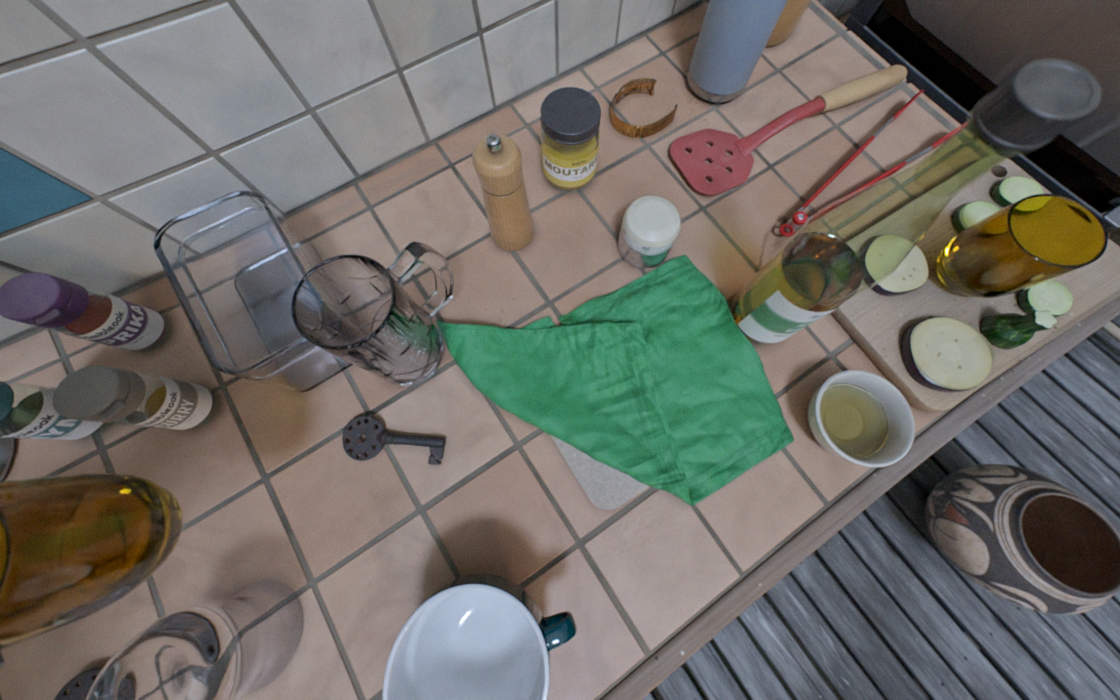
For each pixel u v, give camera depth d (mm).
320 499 412
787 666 1149
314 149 455
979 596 1215
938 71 808
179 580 391
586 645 380
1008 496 1025
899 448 394
